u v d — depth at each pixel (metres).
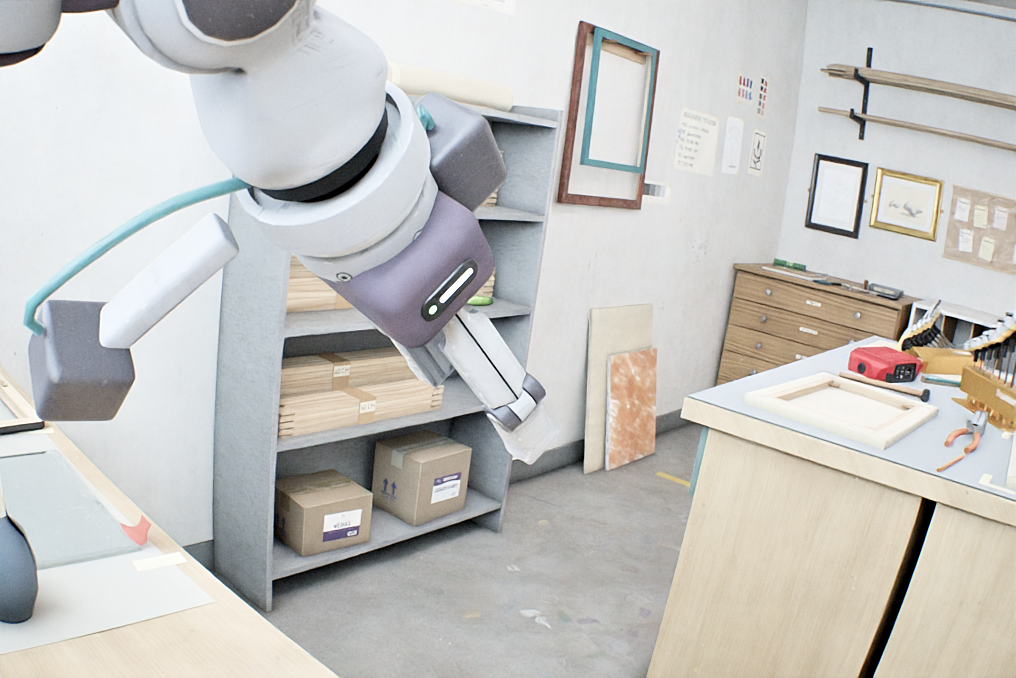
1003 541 1.163
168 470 2.165
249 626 0.628
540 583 2.588
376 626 2.207
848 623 1.360
